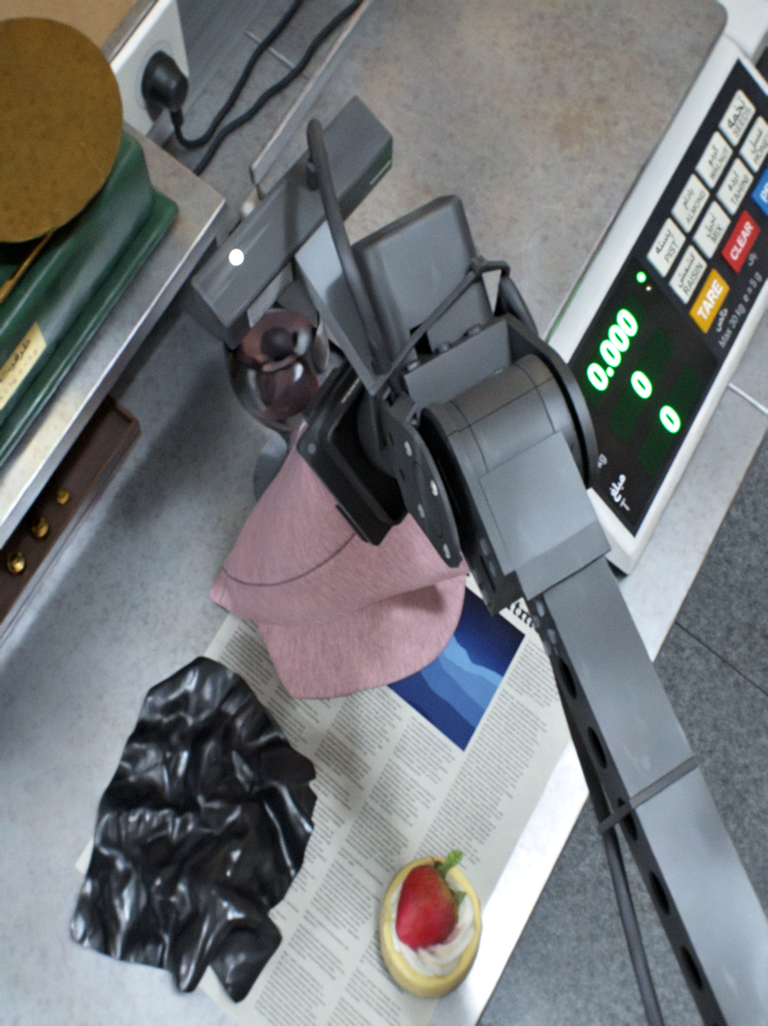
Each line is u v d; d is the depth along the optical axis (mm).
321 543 850
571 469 533
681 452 994
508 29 1030
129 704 977
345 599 893
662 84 1011
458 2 1039
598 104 1005
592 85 1011
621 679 523
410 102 1006
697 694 1895
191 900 887
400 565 869
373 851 939
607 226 968
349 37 1011
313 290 654
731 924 498
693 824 508
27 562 1005
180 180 931
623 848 1820
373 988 907
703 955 494
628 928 533
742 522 1987
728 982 492
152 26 1035
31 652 991
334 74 1015
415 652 976
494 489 528
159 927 915
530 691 979
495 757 962
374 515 722
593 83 1012
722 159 1037
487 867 935
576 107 1004
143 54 1041
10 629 993
